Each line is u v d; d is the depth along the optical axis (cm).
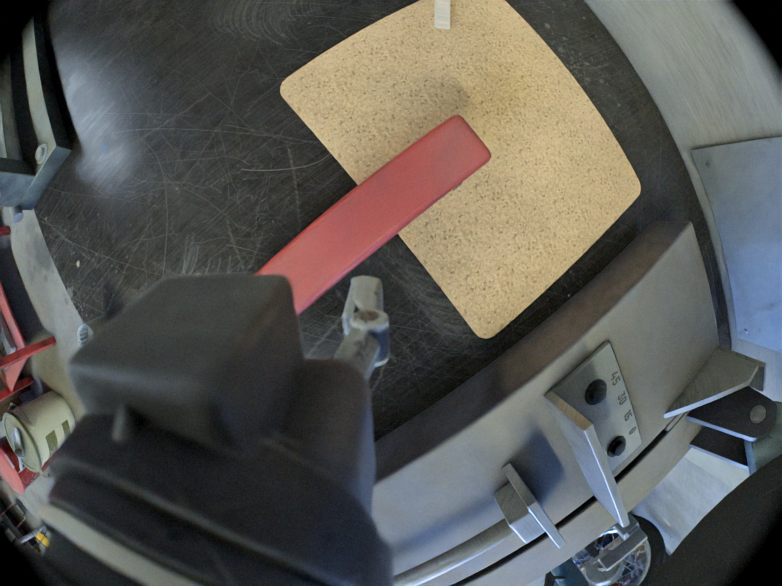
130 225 26.7
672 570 14.2
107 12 21.3
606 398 24.9
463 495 25.6
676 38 19.9
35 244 101.9
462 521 26.1
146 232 27.1
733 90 17.4
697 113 24.6
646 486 28.8
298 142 27.4
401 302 30.3
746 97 16.2
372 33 25.9
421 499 25.2
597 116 28.9
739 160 21.8
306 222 28.5
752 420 19.0
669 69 24.2
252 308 5.1
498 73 27.5
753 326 29.9
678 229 25.0
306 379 6.8
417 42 26.4
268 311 5.3
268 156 27.3
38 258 103.2
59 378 112.5
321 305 29.7
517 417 24.8
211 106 26.0
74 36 21.0
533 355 26.8
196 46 24.5
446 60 26.9
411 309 30.4
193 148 26.4
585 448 20.8
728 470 44.9
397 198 21.6
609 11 25.4
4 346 86.0
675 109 27.6
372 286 14.3
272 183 27.7
